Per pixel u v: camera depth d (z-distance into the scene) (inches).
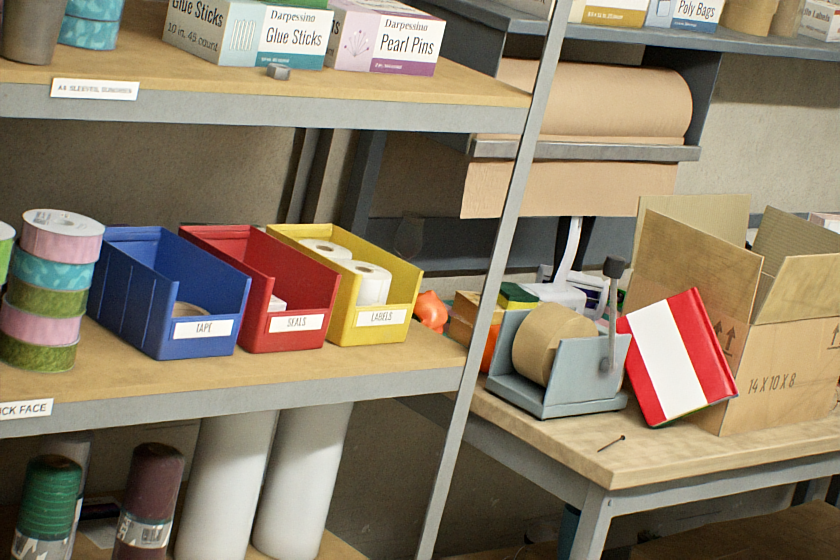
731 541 163.75
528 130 116.96
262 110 101.67
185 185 126.76
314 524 126.25
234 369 108.65
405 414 150.84
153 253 115.70
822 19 155.74
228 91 99.58
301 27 106.39
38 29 91.35
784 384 133.69
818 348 135.34
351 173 135.52
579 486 122.03
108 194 122.60
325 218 136.87
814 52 149.30
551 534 157.88
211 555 121.25
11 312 100.62
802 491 194.19
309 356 113.89
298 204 133.31
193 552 121.41
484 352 129.67
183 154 125.69
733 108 166.41
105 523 125.59
